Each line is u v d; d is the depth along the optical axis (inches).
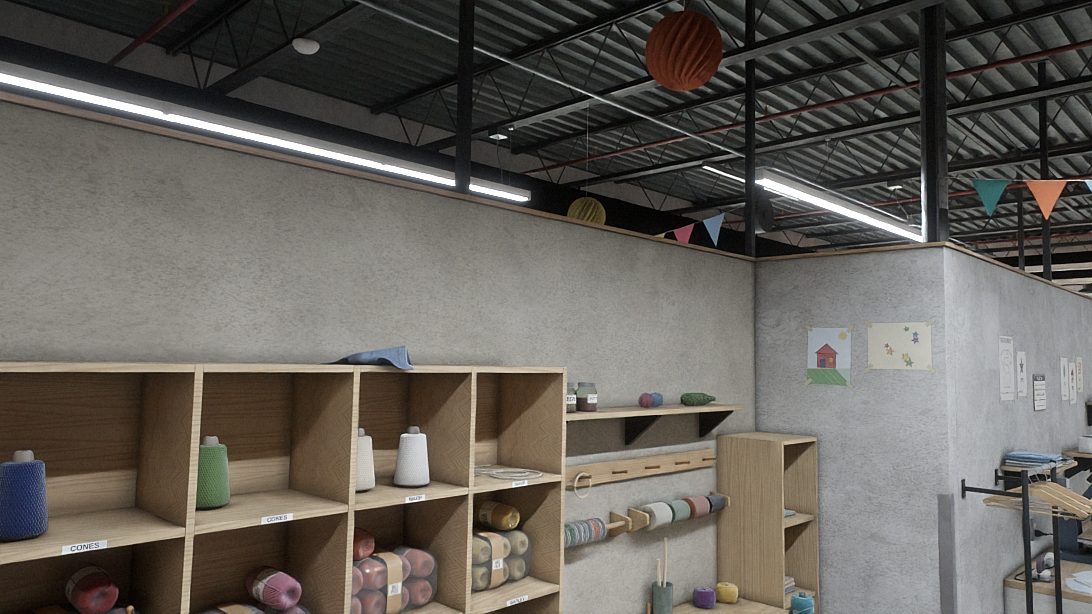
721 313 150.03
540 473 95.81
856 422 143.25
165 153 76.10
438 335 99.57
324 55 209.79
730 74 217.24
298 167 86.29
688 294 141.97
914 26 185.28
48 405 67.90
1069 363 205.07
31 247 67.74
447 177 186.55
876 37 195.11
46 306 68.36
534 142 292.88
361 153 169.26
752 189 164.04
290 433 83.98
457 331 101.89
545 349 113.89
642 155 303.50
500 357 107.29
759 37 192.54
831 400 146.84
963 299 141.55
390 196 95.06
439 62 215.22
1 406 65.48
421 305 97.80
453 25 188.91
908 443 136.62
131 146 73.90
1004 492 131.66
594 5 179.99
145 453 71.64
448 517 88.07
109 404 71.34
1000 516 152.63
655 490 132.13
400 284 95.60
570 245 118.86
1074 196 276.50
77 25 192.21
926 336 135.67
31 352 67.42
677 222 302.86
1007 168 314.26
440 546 88.72
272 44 205.07
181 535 63.70
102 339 71.42
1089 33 188.25
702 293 145.41
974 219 414.77
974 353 145.04
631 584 126.31
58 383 68.50
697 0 176.69
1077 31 190.59
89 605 62.26
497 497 104.96
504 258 108.61
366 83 232.71
